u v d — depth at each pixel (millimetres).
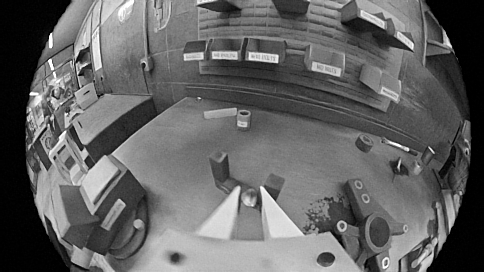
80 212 67
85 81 1164
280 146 405
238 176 314
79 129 383
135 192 189
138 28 498
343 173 320
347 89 446
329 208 242
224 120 508
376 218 168
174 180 288
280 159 362
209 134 436
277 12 358
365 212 184
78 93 545
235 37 461
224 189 258
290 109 573
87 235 56
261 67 514
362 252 124
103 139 405
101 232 93
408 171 291
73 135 548
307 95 535
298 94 545
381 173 306
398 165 300
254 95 585
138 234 155
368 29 227
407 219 150
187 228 204
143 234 161
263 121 513
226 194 274
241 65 531
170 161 333
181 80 668
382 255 97
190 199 255
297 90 537
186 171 313
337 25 311
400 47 184
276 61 341
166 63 624
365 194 217
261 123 502
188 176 302
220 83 621
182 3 392
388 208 205
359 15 174
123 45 593
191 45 420
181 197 256
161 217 211
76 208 64
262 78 541
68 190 72
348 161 357
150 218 202
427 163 276
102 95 946
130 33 525
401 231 116
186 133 435
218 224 75
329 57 395
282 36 411
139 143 379
